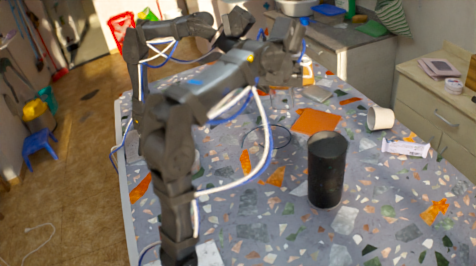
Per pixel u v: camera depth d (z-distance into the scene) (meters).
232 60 0.534
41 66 3.773
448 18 1.254
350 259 0.684
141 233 0.842
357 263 0.671
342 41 1.600
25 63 3.312
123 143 1.151
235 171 0.989
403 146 0.888
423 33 1.460
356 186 0.858
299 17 1.998
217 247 0.776
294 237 0.765
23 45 3.351
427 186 0.801
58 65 4.367
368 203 0.803
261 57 0.551
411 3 1.451
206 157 1.062
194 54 3.978
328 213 0.804
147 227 0.857
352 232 0.743
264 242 0.768
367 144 0.985
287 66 0.629
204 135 1.161
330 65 1.659
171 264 0.587
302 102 1.233
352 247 0.709
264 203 0.869
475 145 0.980
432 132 1.204
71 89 3.877
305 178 0.918
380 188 0.835
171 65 3.823
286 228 0.791
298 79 0.726
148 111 0.487
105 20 4.333
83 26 6.230
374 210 0.781
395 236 0.704
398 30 1.450
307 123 1.111
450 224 0.685
